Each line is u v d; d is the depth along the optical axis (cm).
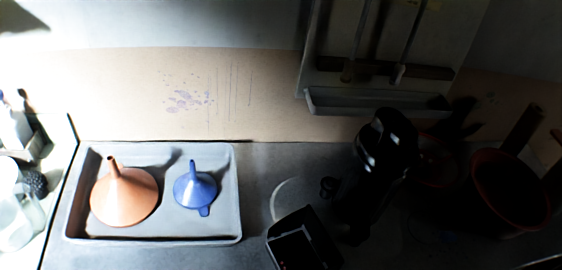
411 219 71.4
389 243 66.2
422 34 66.1
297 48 67.5
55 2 51.6
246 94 74.5
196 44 63.9
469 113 88.4
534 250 66.2
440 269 61.9
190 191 66.1
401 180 54.4
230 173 74.4
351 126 86.0
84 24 56.3
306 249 60.6
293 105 78.5
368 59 69.2
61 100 68.0
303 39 66.1
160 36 61.4
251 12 60.6
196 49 64.7
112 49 61.5
